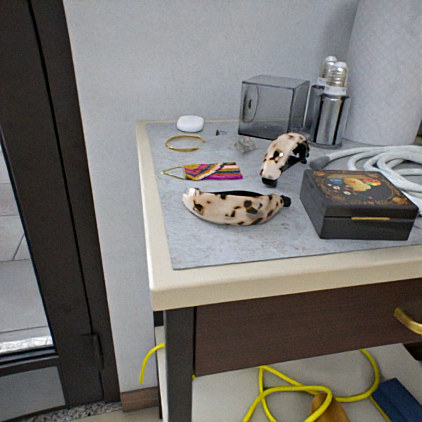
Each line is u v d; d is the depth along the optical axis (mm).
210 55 584
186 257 267
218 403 641
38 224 690
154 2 532
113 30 538
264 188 378
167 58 572
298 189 379
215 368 318
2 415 916
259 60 605
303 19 589
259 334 308
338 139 494
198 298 251
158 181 382
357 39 493
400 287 319
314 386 652
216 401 644
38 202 668
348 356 742
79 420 952
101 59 553
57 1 526
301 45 608
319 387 643
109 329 857
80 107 580
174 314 270
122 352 874
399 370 720
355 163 453
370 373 710
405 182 363
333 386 681
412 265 283
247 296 260
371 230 293
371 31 471
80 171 654
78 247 752
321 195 296
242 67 605
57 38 546
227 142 506
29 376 876
